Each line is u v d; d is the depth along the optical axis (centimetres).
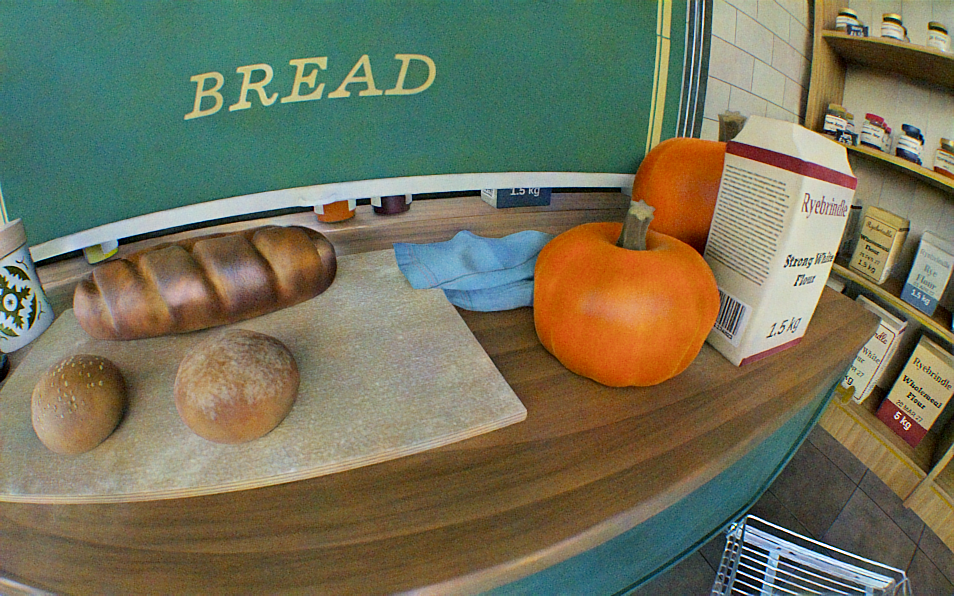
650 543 31.0
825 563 45.4
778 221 21.3
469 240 41.0
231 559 12.1
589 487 17.9
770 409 22.2
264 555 12.8
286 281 29.4
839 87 76.1
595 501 17.1
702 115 65.7
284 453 17.5
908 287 57.9
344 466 17.8
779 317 25.1
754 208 23.1
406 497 17.0
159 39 29.2
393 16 40.9
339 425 19.9
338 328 28.8
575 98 56.1
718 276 27.6
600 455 19.8
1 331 17.7
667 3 52.2
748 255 24.3
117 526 11.1
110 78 27.9
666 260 21.5
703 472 18.4
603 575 30.7
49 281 35.1
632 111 60.9
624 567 32.8
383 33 41.7
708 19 55.2
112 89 28.8
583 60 53.2
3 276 17.4
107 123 30.5
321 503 16.0
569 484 18.1
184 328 25.3
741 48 64.4
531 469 19.0
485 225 57.0
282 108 41.5
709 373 26.3
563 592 28.4
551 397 24.2
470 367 25.4
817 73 69.4
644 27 53.5
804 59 73.4
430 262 37.2
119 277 22.1
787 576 48.8
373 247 47.4
